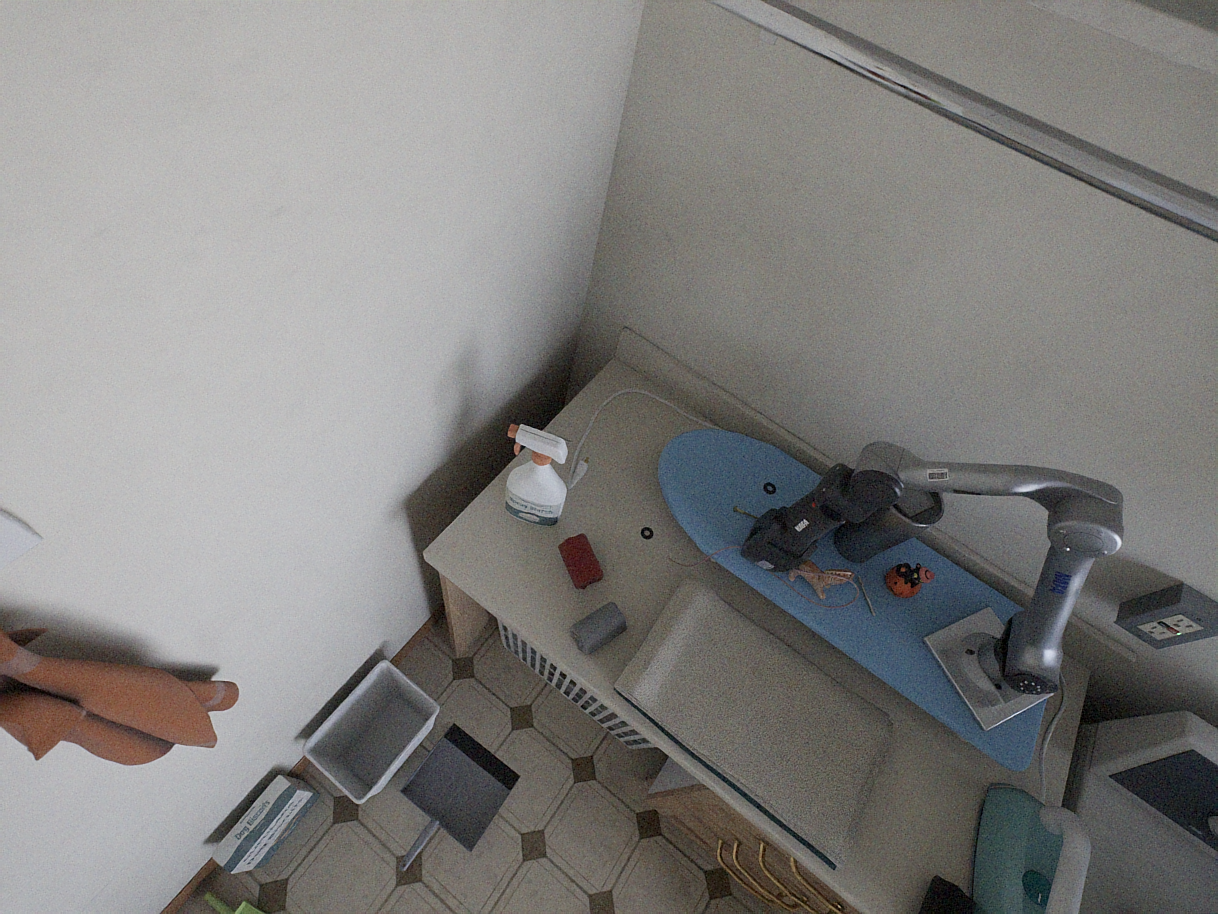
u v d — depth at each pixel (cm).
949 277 89.0
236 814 149.3
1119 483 94.5
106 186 45.7
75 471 57.5
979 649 106.6
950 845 101.5
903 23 73.2
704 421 137.9
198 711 82.6
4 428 50.1
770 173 94.5
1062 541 75.0
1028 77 70.0
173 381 60.4
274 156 55.1
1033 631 92.6
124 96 43.4
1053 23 66.2
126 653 79.2
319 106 55.9
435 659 191.2
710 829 141.1
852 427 117.9
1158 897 102.0
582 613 112.3
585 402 136.1
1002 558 117.3
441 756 177.7
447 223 81.3
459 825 170.0
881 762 103.9
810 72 82.2
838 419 118.7
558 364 150.0
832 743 103.1
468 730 182.5
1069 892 87.8
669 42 90.5
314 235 64.1
